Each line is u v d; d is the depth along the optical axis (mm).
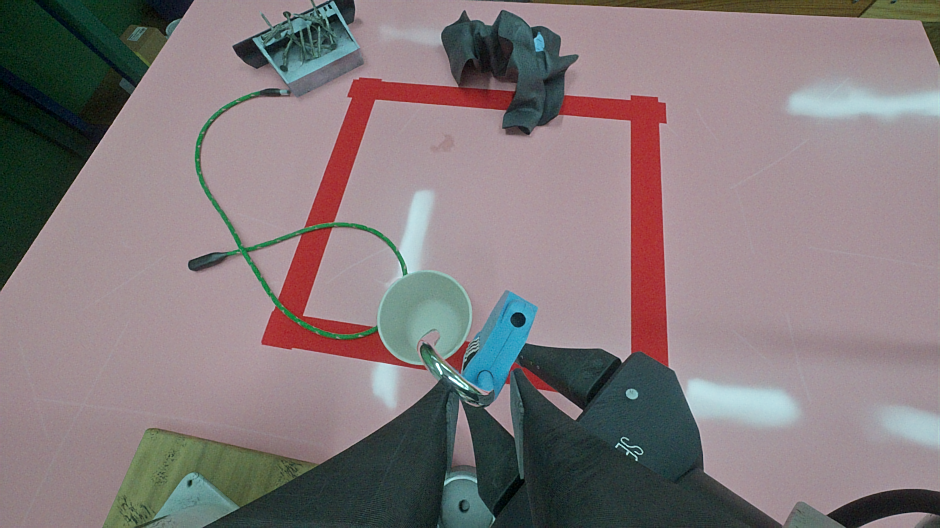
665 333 319
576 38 463
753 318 319
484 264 355
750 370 303
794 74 417
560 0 567
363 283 356
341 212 389
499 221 372
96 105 1317
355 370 325
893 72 409
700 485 133
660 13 470
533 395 97
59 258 391
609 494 54
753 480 274
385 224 380
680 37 451
